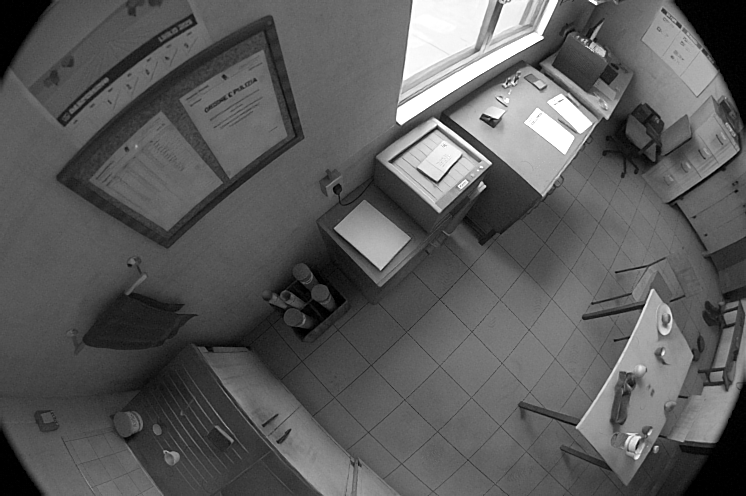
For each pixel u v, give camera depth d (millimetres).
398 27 733
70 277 515
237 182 782
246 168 778
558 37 1803
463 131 1430
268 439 1012
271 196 988
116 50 296
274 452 929
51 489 341
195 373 1017
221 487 869
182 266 880
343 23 602
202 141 593
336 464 1323
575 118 1470
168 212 664
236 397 1084
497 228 1784
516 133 1412
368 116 1031
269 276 1487
